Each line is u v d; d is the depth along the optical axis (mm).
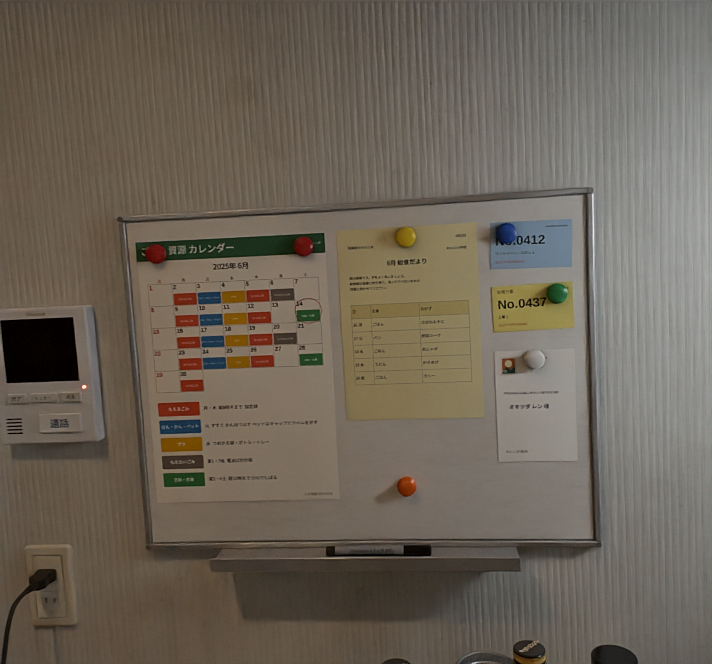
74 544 1023
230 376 958
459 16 888
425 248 911
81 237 973
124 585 1022
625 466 926
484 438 930
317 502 964
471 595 967
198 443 973
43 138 964
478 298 910
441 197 900
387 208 911
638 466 924
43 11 945
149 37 933
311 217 923
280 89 922
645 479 925
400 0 894
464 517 944
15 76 959
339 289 929
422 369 928
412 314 922
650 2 863
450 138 905
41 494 1020
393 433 942
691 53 864
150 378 971
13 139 968
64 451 1010
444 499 944
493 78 892
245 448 967
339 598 988
